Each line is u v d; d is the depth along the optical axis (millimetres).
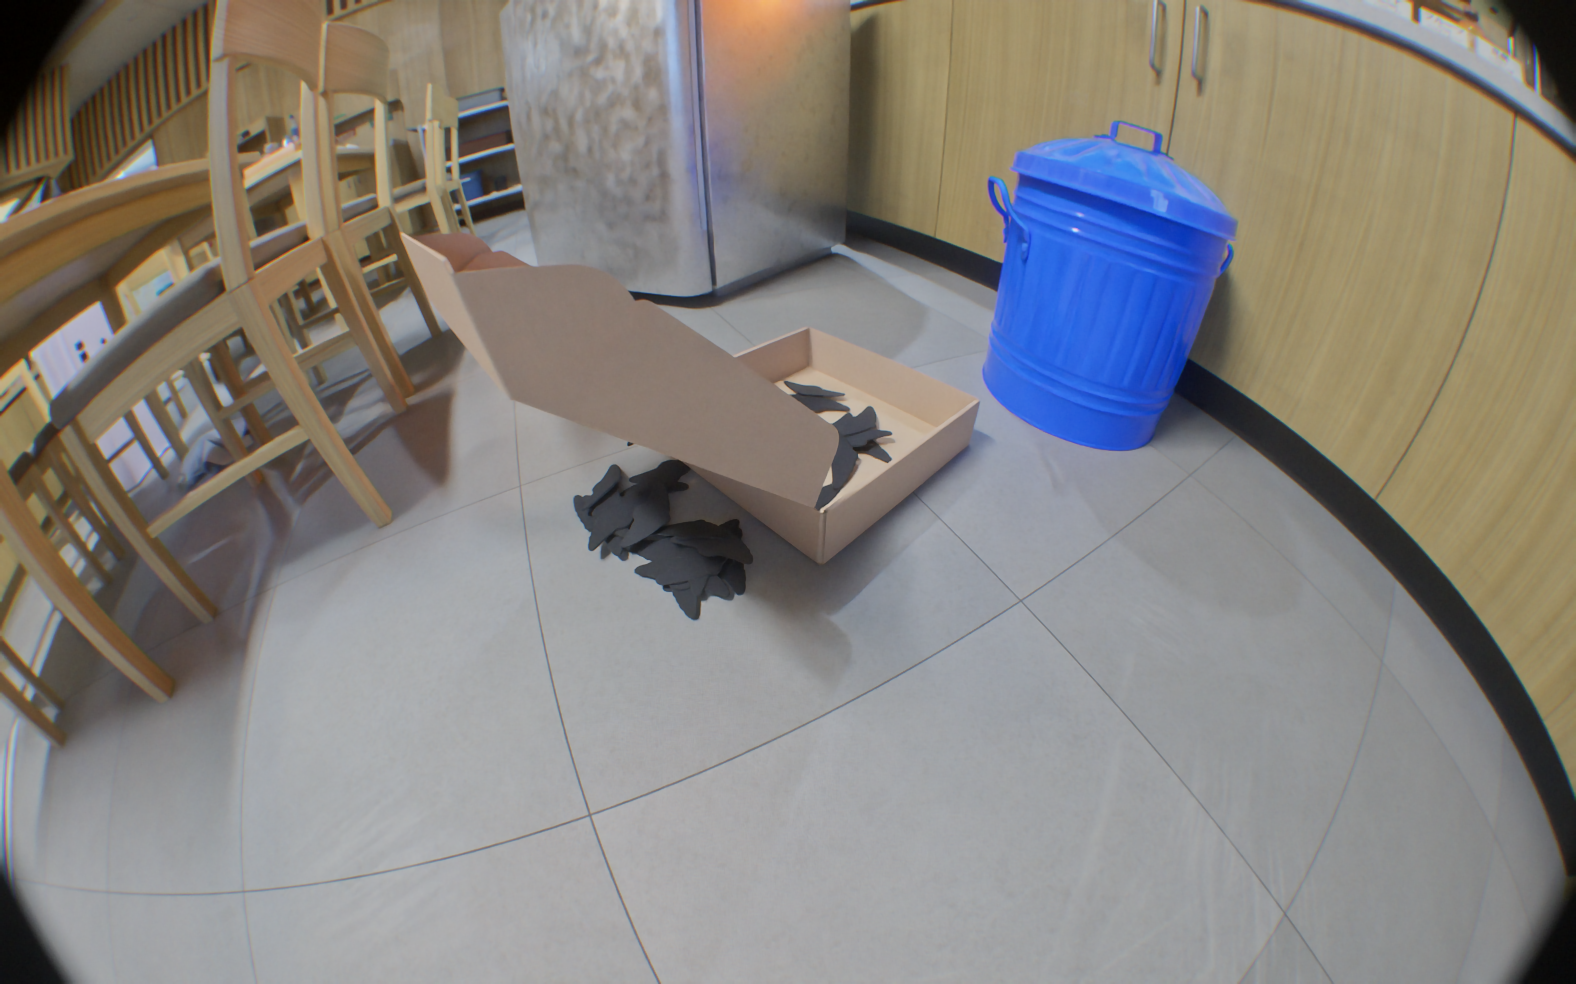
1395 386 349
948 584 491
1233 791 290
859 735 378
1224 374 651
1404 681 301
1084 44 565
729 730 382
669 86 691
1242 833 258
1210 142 480
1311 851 216
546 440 686
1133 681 393
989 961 234
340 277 564
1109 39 516
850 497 476
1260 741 318
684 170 816
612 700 399
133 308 614
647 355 249
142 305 1517
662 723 385
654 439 283
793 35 797
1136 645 422
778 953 251
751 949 253
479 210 3029
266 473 662
